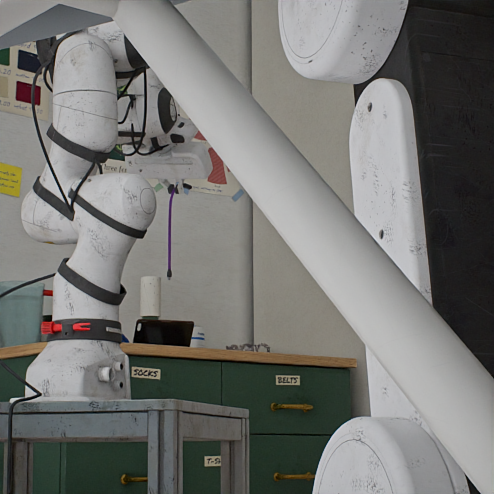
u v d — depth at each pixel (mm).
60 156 2025
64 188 2021
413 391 375
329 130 3264
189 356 2676
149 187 1998
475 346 816
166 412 1747
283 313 3324
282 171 439
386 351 385
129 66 2155
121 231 1969
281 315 3329
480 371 370
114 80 2067
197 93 479
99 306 1975
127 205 1960
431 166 847
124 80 2339
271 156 445
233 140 458
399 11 881
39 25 648
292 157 445
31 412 1813
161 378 2632
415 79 867
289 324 3300
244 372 2785
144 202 1976
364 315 394
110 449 2523
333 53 897
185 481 2634
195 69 486
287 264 3334
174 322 2830
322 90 3303
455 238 836
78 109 2017
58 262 3052
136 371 2592
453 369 369
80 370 1878
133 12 523
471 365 371
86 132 2013
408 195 843
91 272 1976
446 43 885
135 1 525
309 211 423
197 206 3368
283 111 3420
